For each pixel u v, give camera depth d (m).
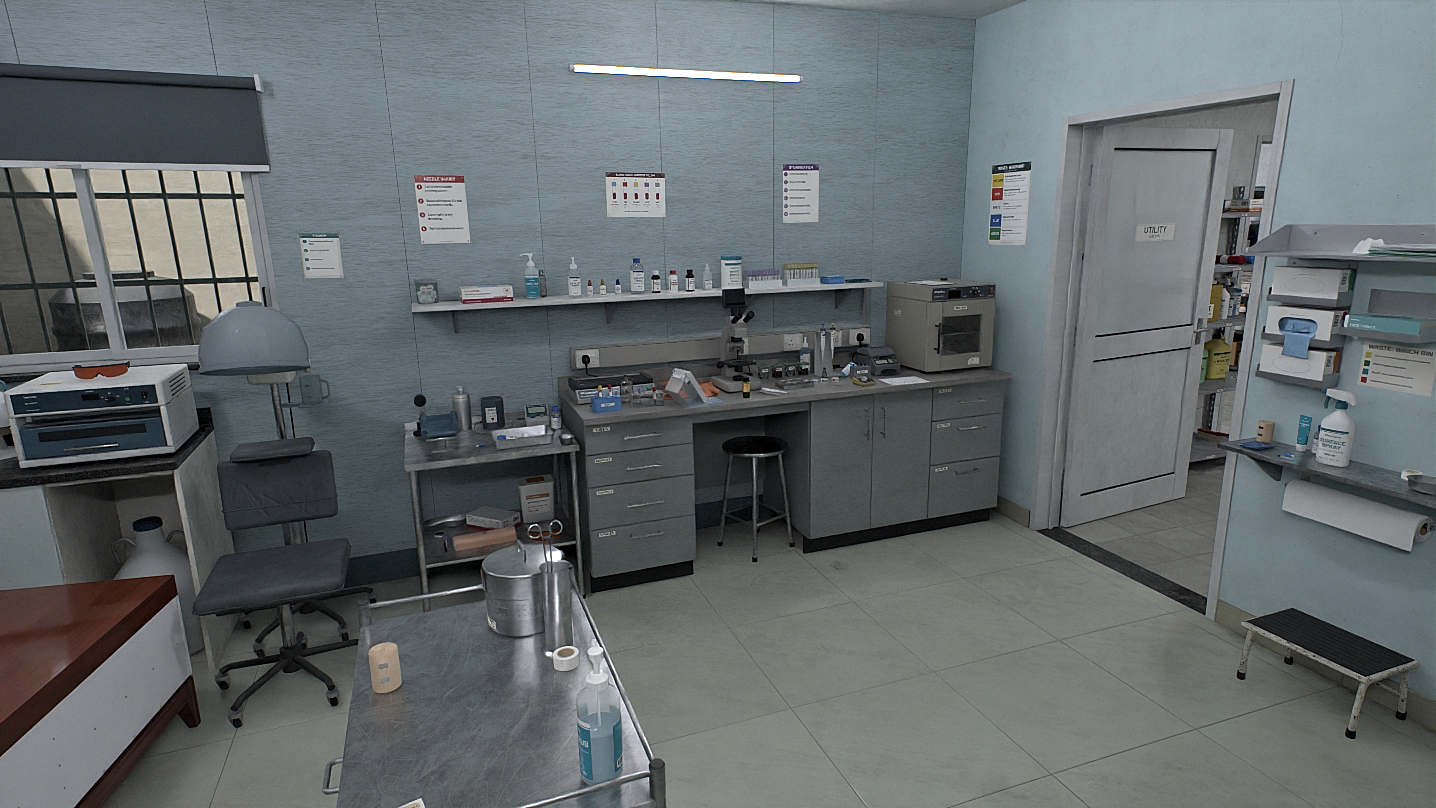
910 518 4.193
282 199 3.371
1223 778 2.460
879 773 2.486
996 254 4.384
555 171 3.738
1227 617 3.312
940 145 4.453
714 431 4.278
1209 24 3.147
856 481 4.018
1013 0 3.996
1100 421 4.306
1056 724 2.712
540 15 3.576
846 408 3.904
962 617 3.416
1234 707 2.800
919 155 4.418
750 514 4.510
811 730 2.692
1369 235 2.702
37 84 3.005
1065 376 4.146
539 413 3.789
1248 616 3.227
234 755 2.642
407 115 3.470
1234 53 3.066
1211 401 5.640
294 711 2.864
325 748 2.661
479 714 1.398
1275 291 2.931
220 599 2.671
